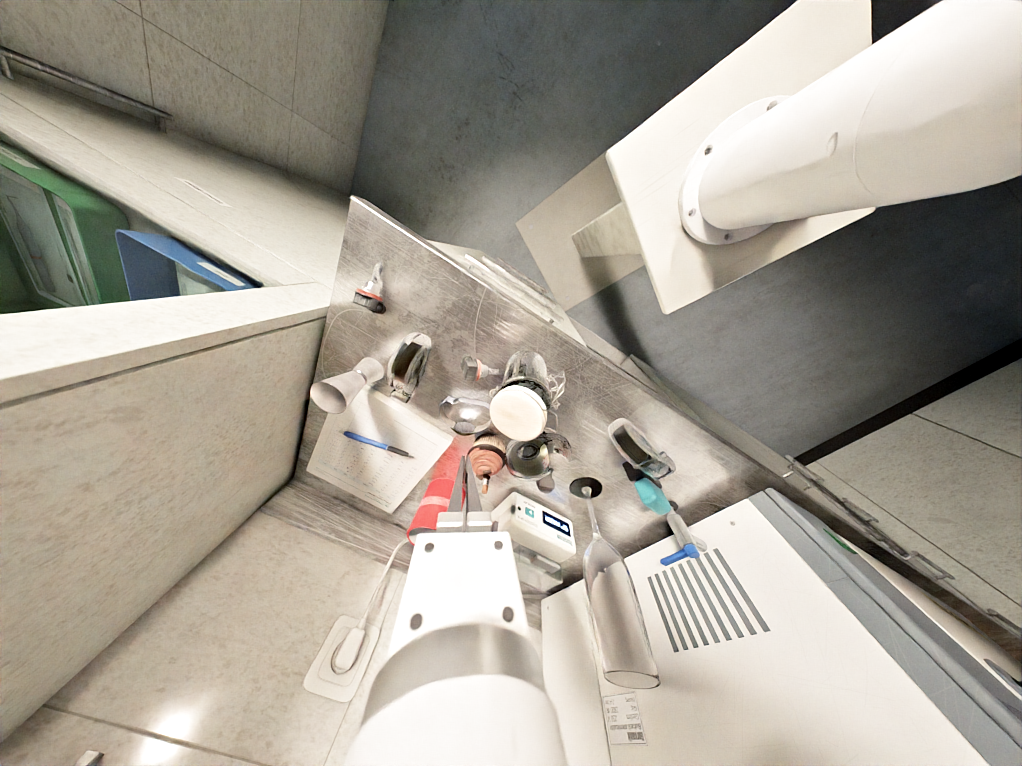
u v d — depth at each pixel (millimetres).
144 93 466
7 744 242
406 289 294
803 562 280
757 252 286
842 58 214
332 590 439
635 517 435
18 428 140
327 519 497
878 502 1009
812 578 269
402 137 915
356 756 68
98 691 280
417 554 133
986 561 782
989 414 903
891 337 1016
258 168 623
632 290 1060
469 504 181
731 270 298
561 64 777
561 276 1058
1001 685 208
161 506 260
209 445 274
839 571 257
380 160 958
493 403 222
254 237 363
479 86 825
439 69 818
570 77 788
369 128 916
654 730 313
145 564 284
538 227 983
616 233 518
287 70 635
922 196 134
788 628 266
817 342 1061
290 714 331
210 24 491
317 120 762
